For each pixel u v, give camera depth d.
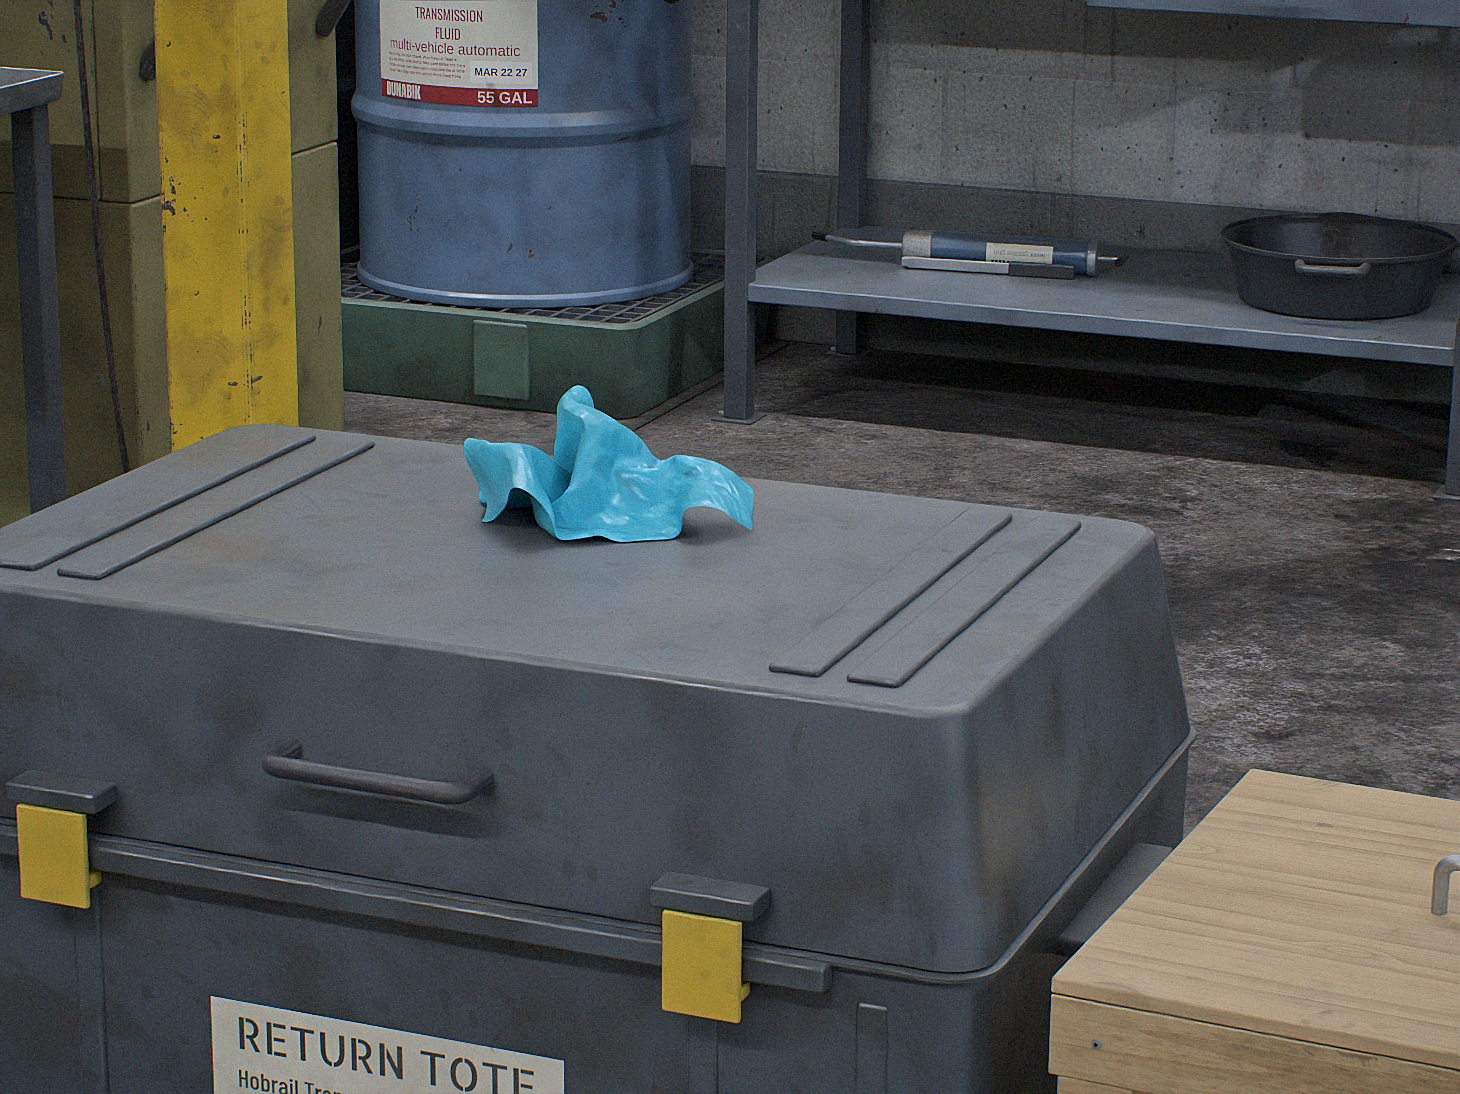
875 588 2.619
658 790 2.438
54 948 2.665
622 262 5.660
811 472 5.240
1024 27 5.811
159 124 3.368
